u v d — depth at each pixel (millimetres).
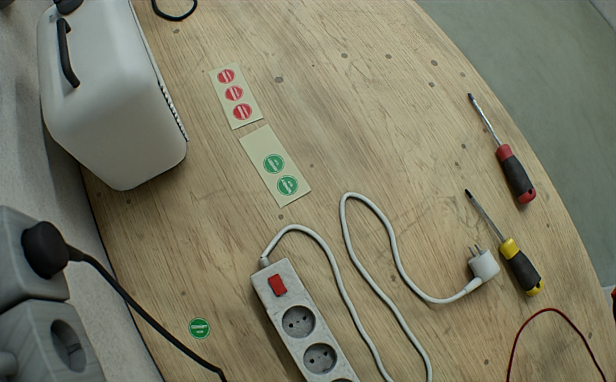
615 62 1947
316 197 498
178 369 416
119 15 321
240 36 580
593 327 451
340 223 489
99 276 400
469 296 465
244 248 471
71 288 312
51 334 200
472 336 447
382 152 525
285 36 584
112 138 340
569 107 1711
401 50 590
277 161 509
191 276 456
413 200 505
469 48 1763
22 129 331
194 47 569
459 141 540
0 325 161
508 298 466
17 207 267
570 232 504
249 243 474
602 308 462
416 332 448
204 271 459
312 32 590
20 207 273
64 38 273
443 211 502
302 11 606
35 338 162
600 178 1577
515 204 513
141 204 481
